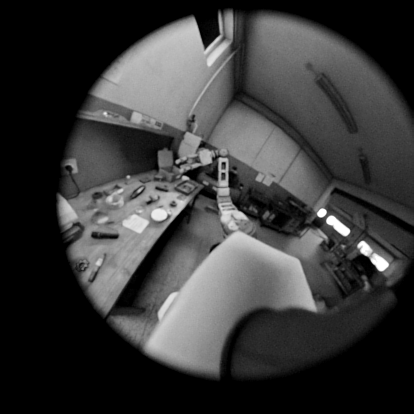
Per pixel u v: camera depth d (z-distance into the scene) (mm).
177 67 301
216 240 1585
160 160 774
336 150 1753
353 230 5936
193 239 1321
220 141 2294
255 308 53
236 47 444
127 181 456
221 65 618
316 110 1166
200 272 64
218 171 491
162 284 554
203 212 2046
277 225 3303
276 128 2274
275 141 2445
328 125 1289
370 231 3729
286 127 2271
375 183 1273
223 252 98
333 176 3090
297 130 2235
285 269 116
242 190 3007
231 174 2309
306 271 1889
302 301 70
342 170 2238
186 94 628
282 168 2833
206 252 1259
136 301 270
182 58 258
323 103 923
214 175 2272
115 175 380
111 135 230
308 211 3620
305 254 2711
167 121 675
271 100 1616
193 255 1092
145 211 443
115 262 146
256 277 87
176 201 688
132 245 252
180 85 476
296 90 1005
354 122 776
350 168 1820
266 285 81
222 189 514
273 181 2994
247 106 1931
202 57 363
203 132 1687
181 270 818
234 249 111
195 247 1222
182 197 778
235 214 321
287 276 104
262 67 814
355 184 2150
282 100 1444
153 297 397
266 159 2660
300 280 104
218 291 56
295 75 728
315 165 2894
